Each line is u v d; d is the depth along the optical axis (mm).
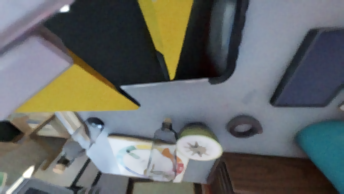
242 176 231
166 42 65
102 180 1221
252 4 118
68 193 996
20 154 996
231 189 232
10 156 936
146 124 244
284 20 122
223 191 266
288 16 120
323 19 119
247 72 158
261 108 190
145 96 201
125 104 82
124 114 233
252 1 116
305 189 211
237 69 157
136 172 355
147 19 58
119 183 1195
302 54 130
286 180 223
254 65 152
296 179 224
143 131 259
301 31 126
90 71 51
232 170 240
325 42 122
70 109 54
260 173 234
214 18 100
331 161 165
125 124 251
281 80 157
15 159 966
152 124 242
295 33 128
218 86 175
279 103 170
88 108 61
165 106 209
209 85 176
